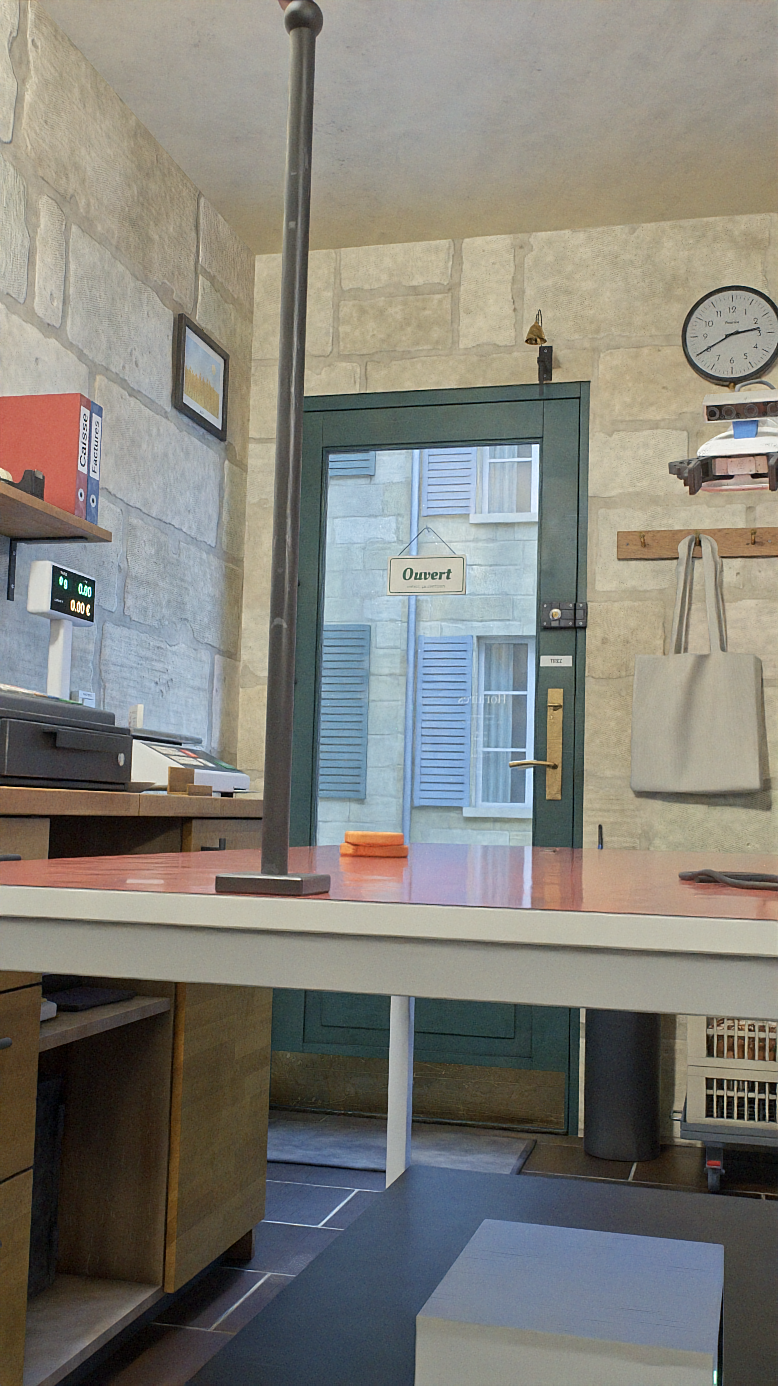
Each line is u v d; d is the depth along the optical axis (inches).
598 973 31.35
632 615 150.47
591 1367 49.49
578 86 125.71
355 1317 68.32
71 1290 86.37
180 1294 95.50
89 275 124.16
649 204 149.44
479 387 157.71
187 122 134.38
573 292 155.49
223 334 156.23
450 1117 151.00
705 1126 125.60
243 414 162.51
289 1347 64.27
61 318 119.41
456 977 32.23
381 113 131.62
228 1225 96.90
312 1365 62.26
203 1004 92.16
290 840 158.63
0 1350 67.08
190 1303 94.34
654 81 124.50
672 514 150.37
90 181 124.17
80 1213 89.55
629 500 151.75
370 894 35.15
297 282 35.89
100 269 126.24
